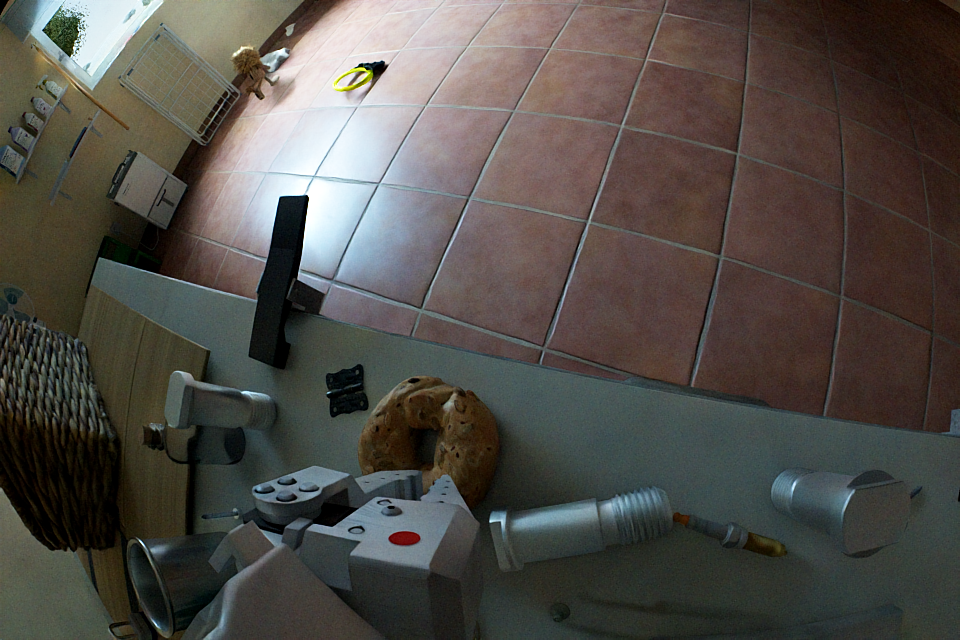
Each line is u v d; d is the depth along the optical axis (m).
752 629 0.183
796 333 1.044
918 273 1.018
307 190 1.449
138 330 0.308
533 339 1.146
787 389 1.011
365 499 0.121
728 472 0.212
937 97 1.173
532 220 1.240
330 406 0.254
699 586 0.197
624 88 1.338
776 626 0.181
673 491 0.214
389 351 0.258
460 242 1.257
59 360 0.243
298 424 0.256
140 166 1.275
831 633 0.158
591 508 0.194
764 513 0.202
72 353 0.288
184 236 1.592
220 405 0.201
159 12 0.943
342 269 1.307
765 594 0.188
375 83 1.573
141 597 0.132
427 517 0.096
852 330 1.018
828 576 0.184
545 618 0.203
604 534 0.187
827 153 1.168
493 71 1.456
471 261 1.234
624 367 1.092
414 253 1.274
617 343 1.110
